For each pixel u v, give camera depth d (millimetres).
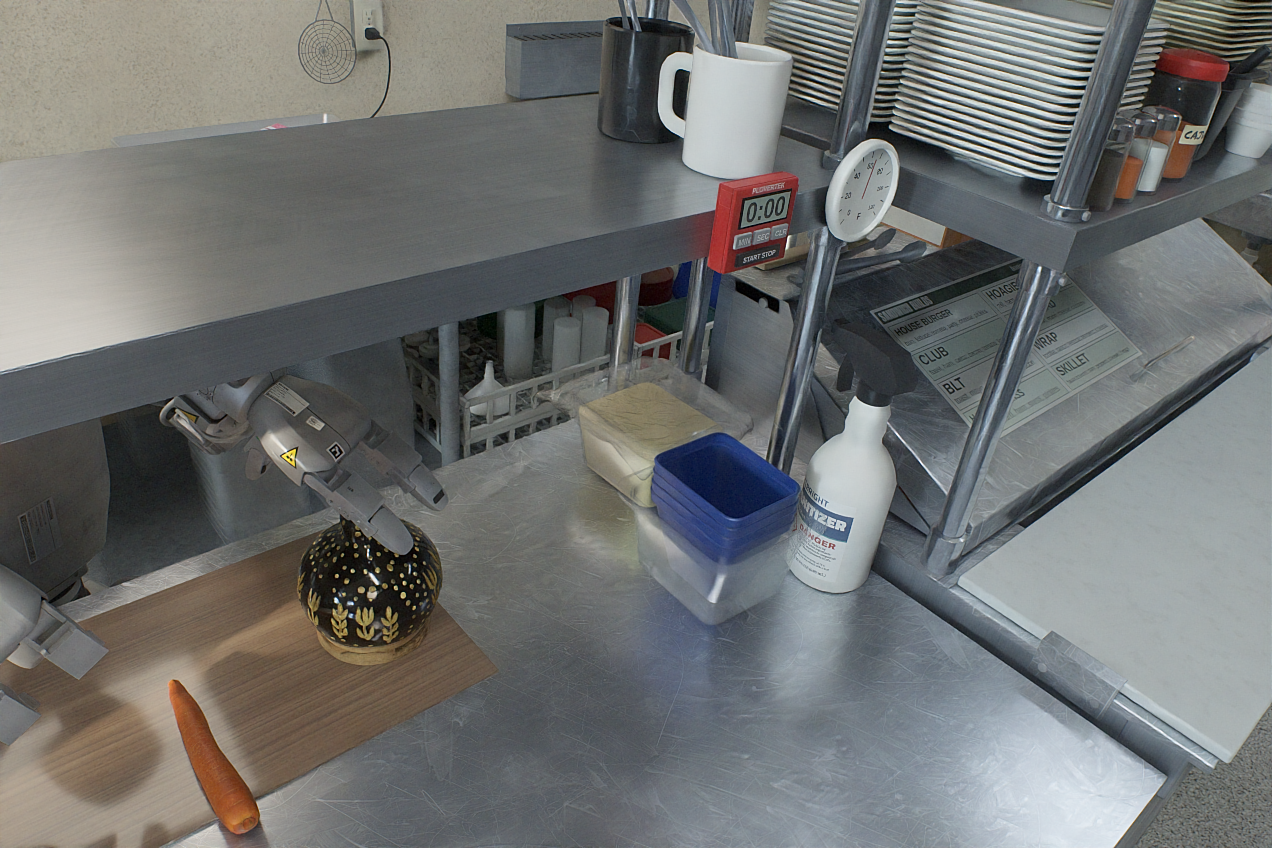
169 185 630
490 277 580
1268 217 2721
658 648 877
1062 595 937
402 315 550
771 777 766
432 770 740
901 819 742
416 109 2364
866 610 949
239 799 667
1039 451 1084
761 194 687
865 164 768
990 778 784
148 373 462
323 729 758
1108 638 888
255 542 946
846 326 889
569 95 2661
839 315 1095
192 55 1952
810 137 913
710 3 746
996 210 787
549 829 706
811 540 943
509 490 1063
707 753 780
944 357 1123
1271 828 1805
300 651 826
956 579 964
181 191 623
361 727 764
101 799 683
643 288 2655
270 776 716
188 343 469
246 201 618
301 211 611
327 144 738
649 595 938
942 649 912
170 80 1947
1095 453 1156
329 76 2173
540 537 998
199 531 1857
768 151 754
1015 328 819
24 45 1741
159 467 2019
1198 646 890
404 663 827
